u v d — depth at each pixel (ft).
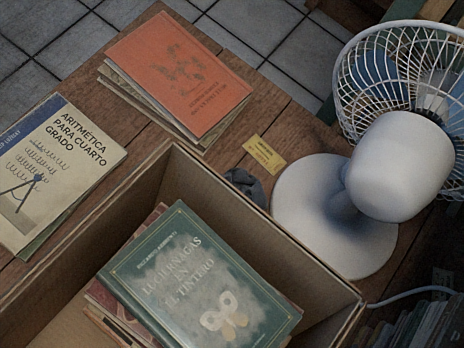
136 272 2.186
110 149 2.939
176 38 3.221
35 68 6.247
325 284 2.241
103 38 6.605
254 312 2.220
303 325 2.643
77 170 2.852
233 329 2.175
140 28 3.196
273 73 6.936
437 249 3.239
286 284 2.460
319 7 7.516
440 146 2.186
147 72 3.085
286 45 7.164
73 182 2.821
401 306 3.043
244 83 3.195
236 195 2.219
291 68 7.029
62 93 3.128
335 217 3.017
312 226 3.012
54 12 6.606
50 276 2.053
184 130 3.067
